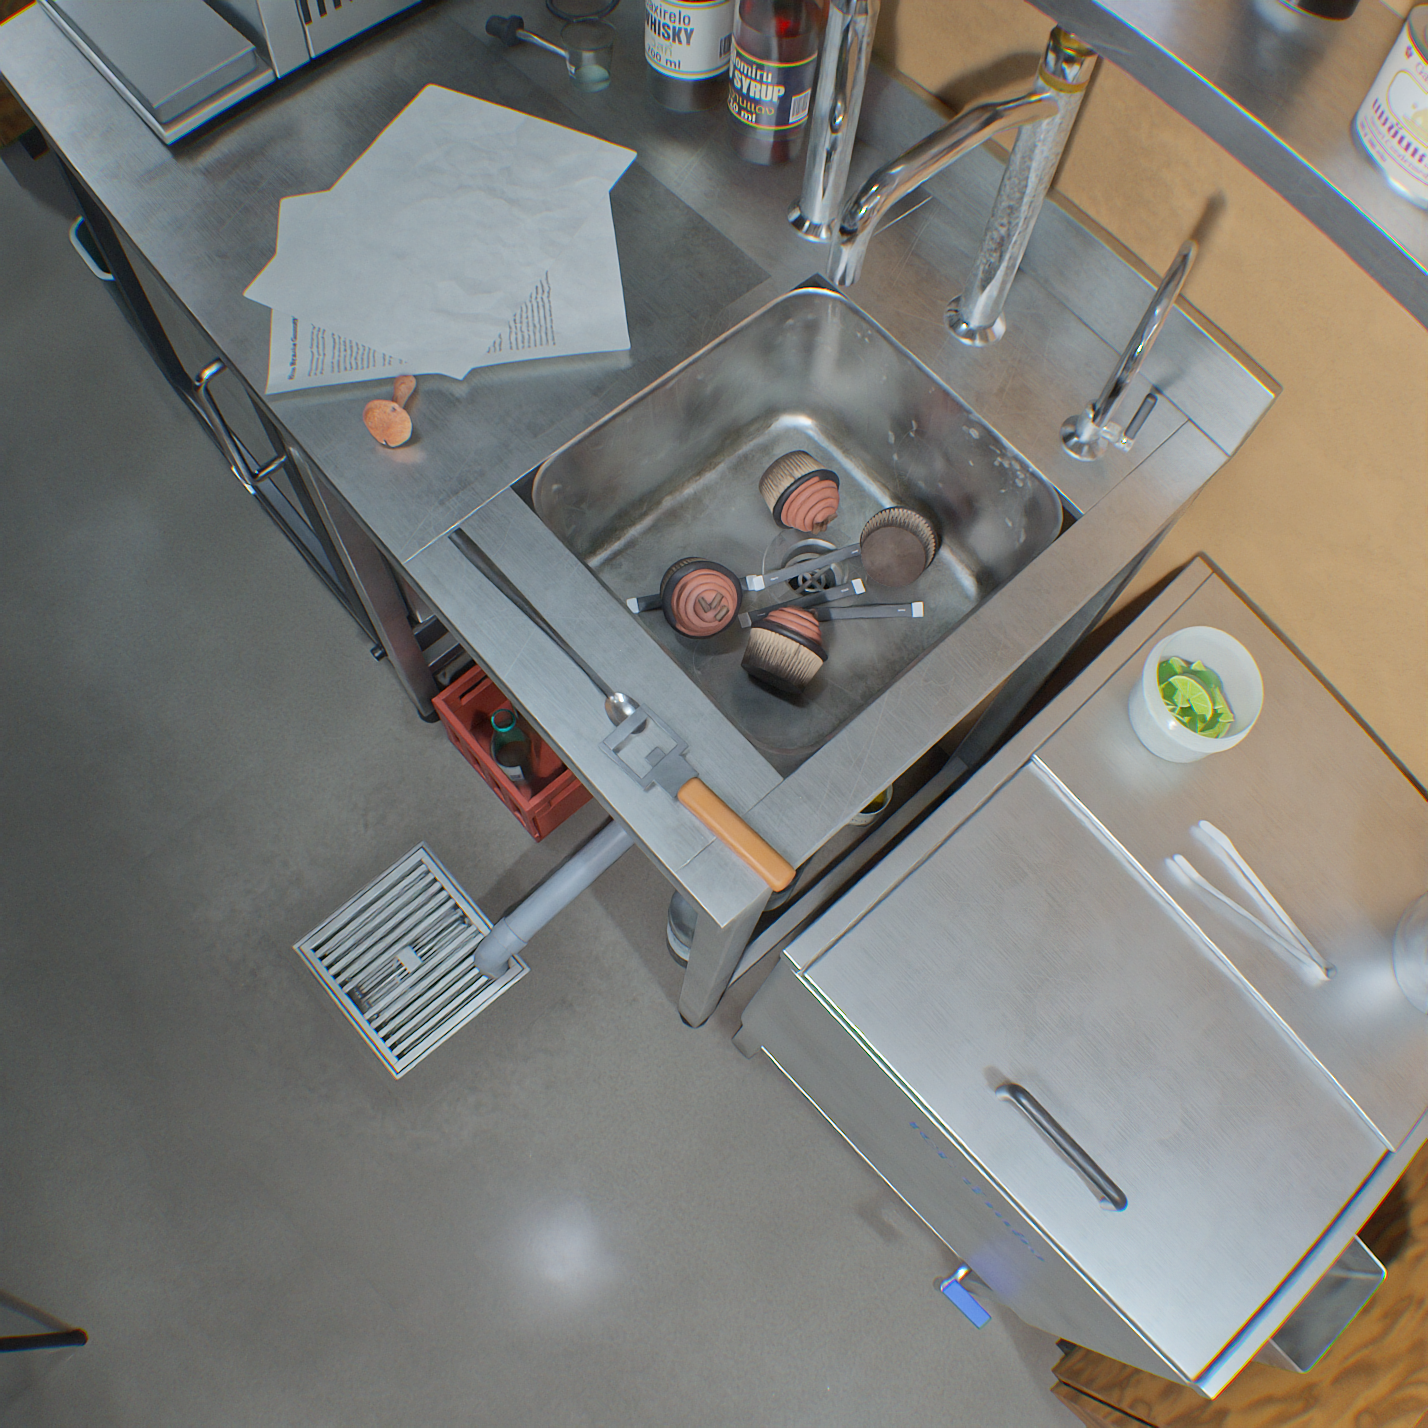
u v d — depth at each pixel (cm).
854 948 90.4
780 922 153.5
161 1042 159.2
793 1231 155.1
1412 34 42.6
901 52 92.1
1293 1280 81.1
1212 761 95.8
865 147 101.6
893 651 103.2
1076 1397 131.9
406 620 147.3
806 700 101.4
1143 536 89.0
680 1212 155.4
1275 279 78.1
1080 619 117.7
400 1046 161.4
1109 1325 87.8
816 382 105.9
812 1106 161.2
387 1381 144.8
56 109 101.5
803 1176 157.8
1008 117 67.6
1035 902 92.1
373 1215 153.0
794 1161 158.5
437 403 90.2
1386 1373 79.7
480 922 168.1
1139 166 81.3
